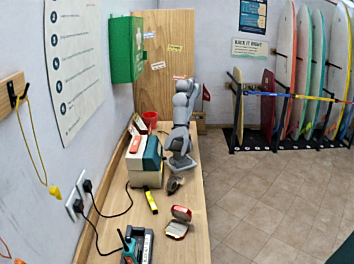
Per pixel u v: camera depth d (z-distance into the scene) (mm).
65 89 542
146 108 1540
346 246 938
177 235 689
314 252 1351
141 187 933
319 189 2071
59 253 432
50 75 450
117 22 842
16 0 233
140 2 1456
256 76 2982
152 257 618
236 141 3027
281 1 2375
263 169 2463
